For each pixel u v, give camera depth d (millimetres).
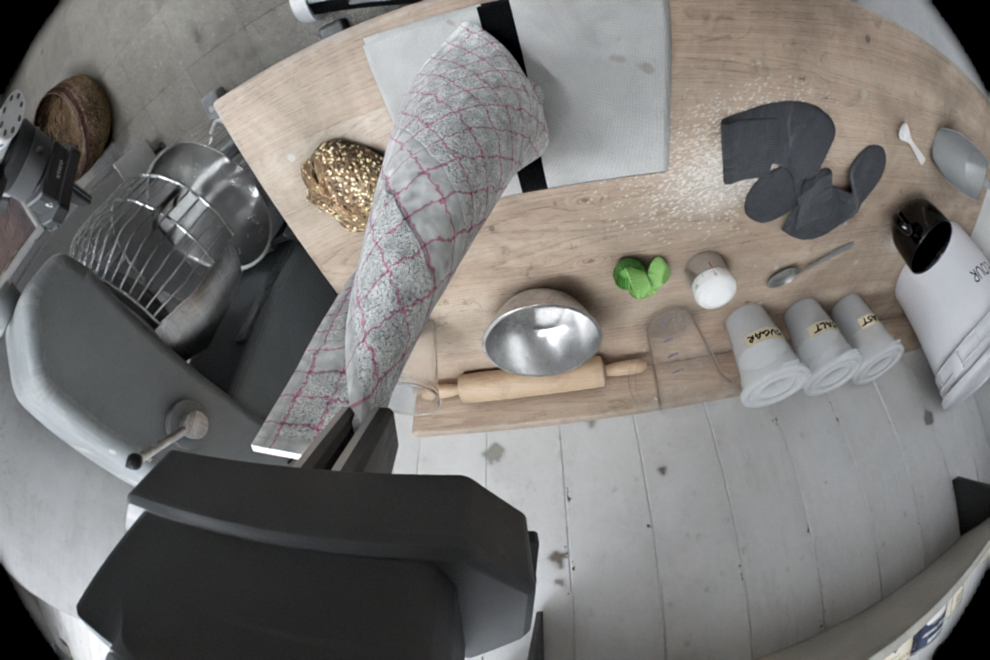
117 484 730
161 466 74
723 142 331
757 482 513
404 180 187
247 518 64
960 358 293
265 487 74
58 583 335
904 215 331
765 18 219
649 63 280
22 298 203
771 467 519
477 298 544
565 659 424
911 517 340
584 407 663
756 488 507
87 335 304
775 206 393
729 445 568
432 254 170
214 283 561
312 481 79
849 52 211
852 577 342
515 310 463
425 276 165
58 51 426
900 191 330
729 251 462
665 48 266
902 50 167
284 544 62
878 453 446
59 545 417
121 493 735
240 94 290
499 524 78
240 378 641
